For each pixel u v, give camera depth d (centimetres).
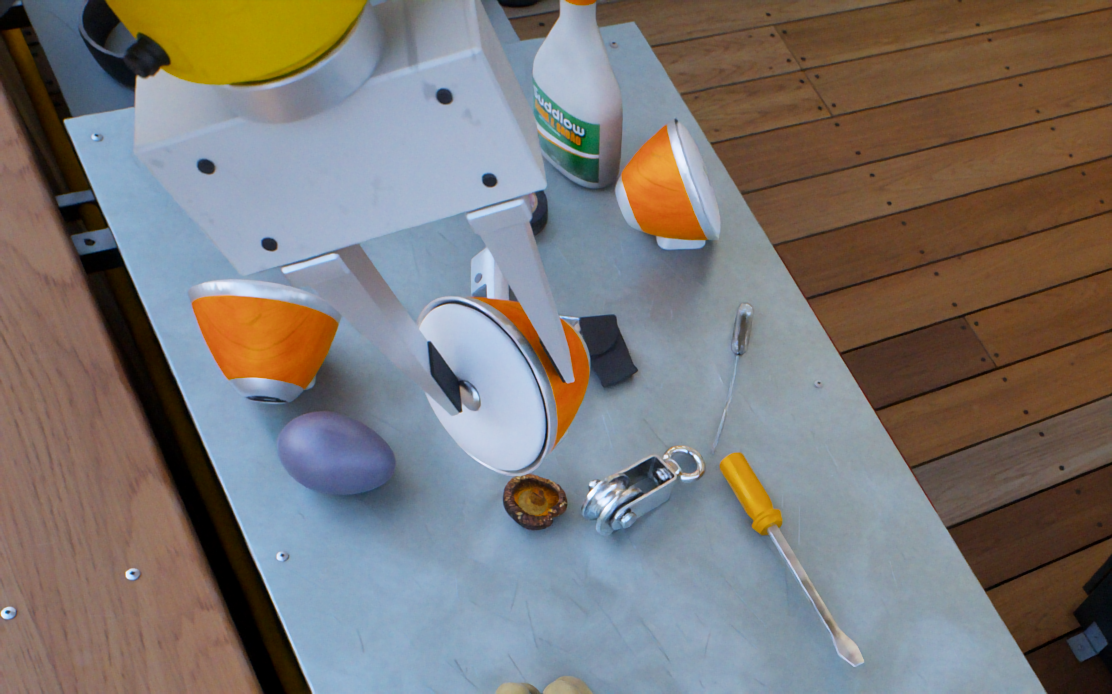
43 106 117.3
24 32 208.6
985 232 244.8
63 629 74.0
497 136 44.6
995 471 221.1
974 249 242.4
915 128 251.9
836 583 90.7
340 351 88.4
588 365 63.8
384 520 84.0
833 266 231.5
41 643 73.3
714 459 92.5
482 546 85.0
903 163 247.1
